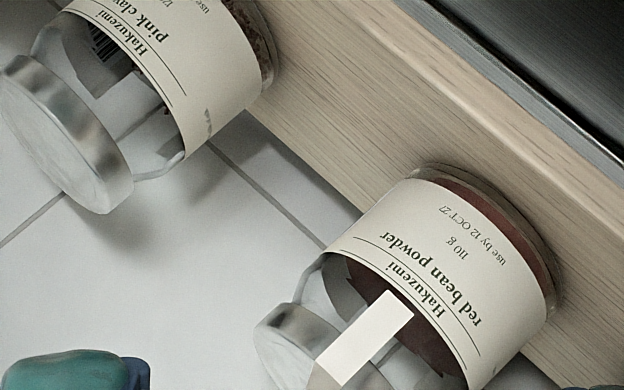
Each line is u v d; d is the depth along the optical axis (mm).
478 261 467
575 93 598
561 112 612
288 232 603
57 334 579
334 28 490
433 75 465
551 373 551
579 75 587
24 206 603
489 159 470
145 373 133
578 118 609
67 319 582
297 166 617
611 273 461
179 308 586
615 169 602
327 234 603
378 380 452
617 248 447
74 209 604
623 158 602
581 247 464
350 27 481
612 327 486
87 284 589
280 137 596
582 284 481
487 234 470
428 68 466
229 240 600
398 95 488
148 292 588
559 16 569
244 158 618
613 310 477
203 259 596
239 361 576
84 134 495
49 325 580
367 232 479
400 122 501
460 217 472
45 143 524
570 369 535
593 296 481
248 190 611
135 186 610
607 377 516
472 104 460
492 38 618
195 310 585
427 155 503
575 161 453
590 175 451
